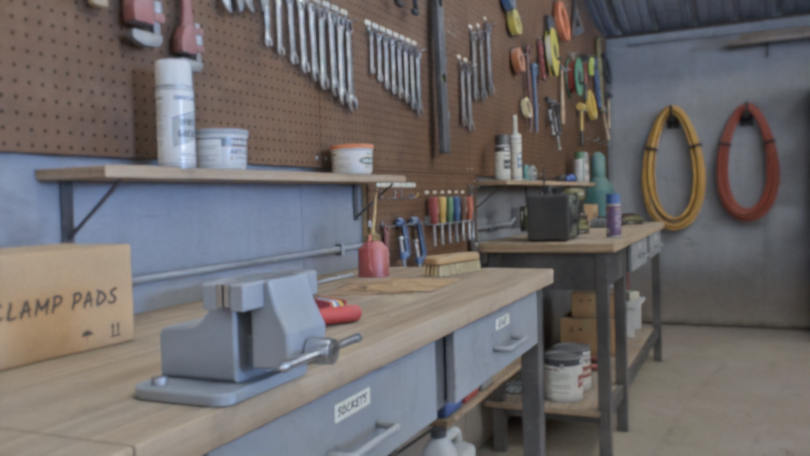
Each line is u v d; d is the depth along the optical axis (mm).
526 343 1839
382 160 2390
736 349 5214
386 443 1118
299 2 1923
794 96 5810
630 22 6171
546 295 4442
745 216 5839
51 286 1023
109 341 1108
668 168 6214
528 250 3156
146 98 1448
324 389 933
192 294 1598
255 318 783
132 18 1365
